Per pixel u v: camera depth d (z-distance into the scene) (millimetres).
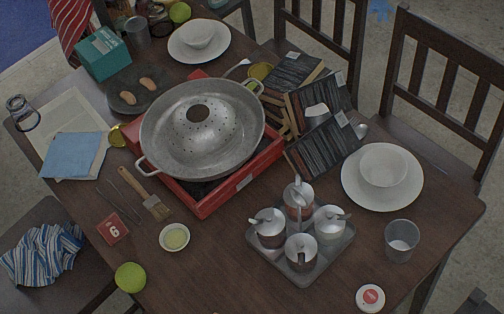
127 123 1546
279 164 1409
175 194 1398
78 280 1624
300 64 1480
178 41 1722
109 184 1444
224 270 1258
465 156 2223
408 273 1192
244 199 1362
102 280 1614
